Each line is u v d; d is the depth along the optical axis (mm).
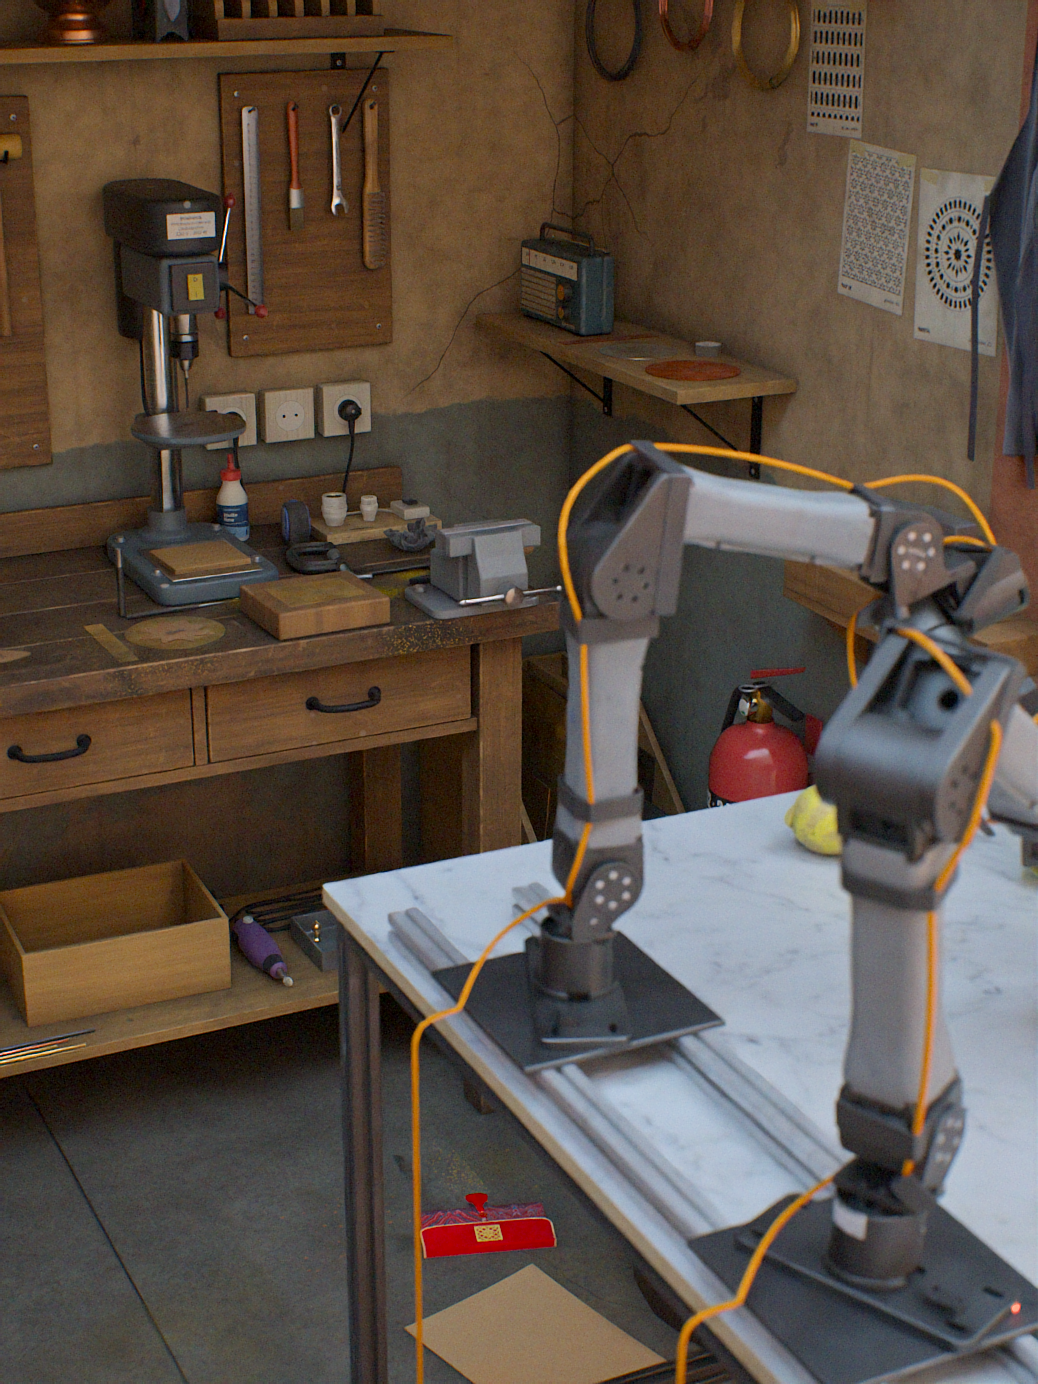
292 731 3057
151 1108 3436
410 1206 3180
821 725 3154
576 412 3710
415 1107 1790
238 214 3338
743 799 3096
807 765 3124
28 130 3154
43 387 3286
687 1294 1505
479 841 3257
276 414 3454
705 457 3342
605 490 1708
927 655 1340
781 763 3084
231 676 2937
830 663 3112
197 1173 3260
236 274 3367
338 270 3441
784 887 2106
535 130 3537
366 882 2115
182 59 3241
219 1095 3475
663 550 1660
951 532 2688
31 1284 2992
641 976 1854
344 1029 2147
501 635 3109
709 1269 1462
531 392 3687
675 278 3341
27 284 3226
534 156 3551
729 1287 1439
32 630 3008
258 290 3376
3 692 2797
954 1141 1407
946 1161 1404
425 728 3159
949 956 1967
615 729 1719
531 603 3108
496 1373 2811
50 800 2928
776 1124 1641
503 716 3201
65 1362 2830
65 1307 2943
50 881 3572
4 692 2798
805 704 3190
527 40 3480
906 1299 1406
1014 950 1979
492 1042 1797
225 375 3431
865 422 2942
